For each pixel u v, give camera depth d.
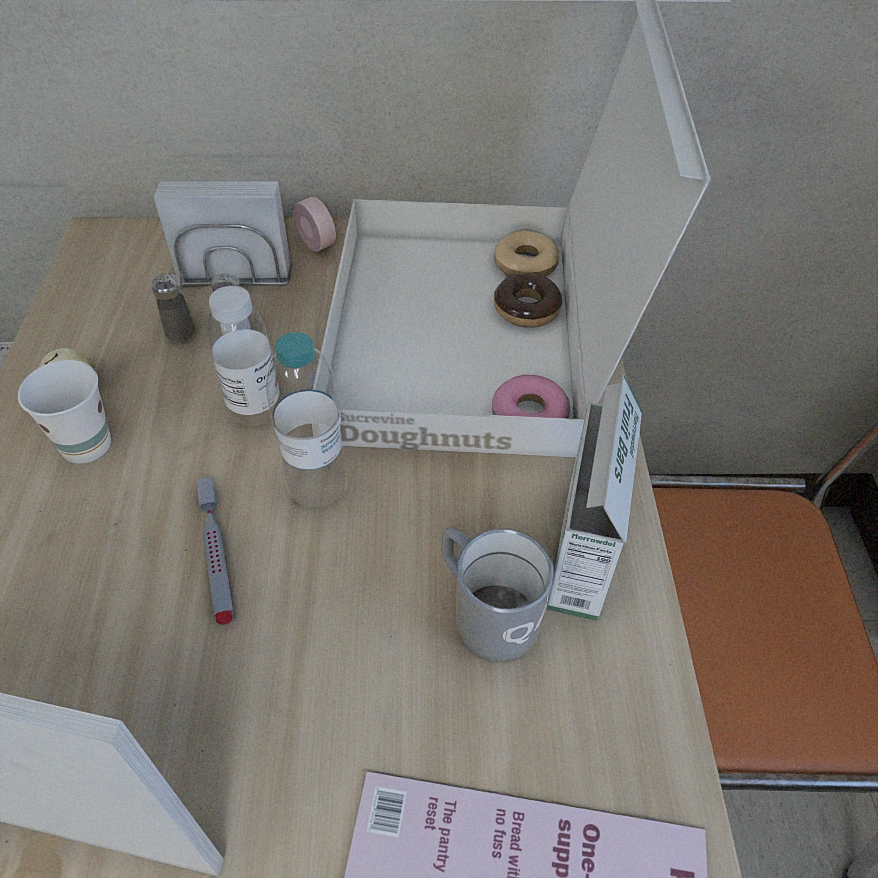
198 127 1.097
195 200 0.990
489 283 1.078
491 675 0.728
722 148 1.130
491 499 0.854
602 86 1.061
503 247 1.080
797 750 0.995
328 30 1.003
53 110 1.076
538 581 0.728
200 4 0.978
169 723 0.698
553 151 1.131
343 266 1.027
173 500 0.850
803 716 1.022
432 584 0.788
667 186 0.718
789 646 1.083
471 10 0.987
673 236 0.683
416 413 0.852
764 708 1.029
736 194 1.186
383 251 1.121
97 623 0.758
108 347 1.000
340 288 1.012
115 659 0.735
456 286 1.074
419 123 1.097
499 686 0.721
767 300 1.338
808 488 1.724
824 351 1.427
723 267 1.286
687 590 1.137
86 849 0.632
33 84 1.049
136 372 0.972
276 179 1.159
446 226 1.128
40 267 1.270
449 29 1.004
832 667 1.065
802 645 1.085
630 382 1.481
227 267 1.067
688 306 1.346
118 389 0.954
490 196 1.184
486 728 0.697
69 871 0.622
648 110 0.809
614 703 0.712
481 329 1.019
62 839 0.637
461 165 1.145
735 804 1.360
